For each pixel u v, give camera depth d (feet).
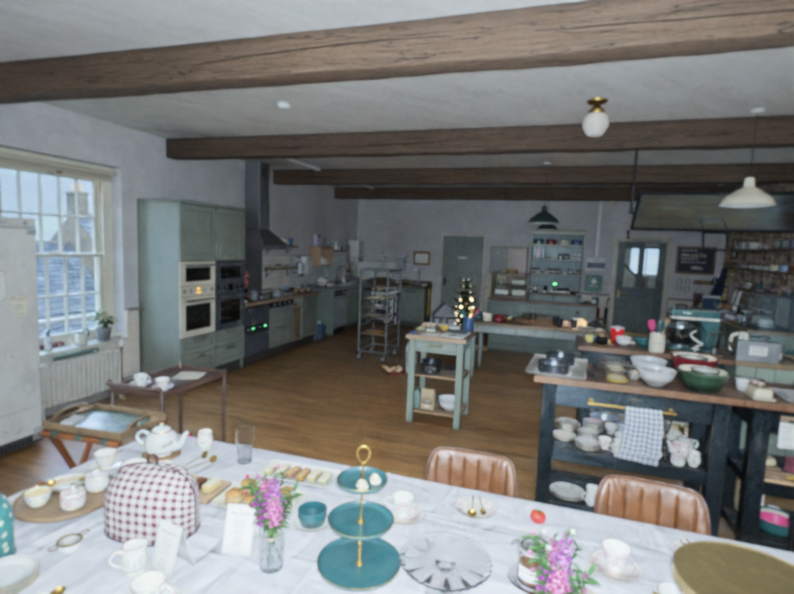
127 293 18.391
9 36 10.003
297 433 14.982
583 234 32.397
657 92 11.789
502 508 6.396
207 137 19.022
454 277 36.433
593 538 5.817
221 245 20.293
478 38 8.165
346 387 19.963
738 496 10.786
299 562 5.160
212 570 4.998
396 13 8.279
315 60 9.109
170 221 18.090
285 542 5.500
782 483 9.537
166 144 19.641
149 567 5.012
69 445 13.563
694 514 6.535
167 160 19.784
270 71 9.413
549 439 10.805
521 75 10.968
